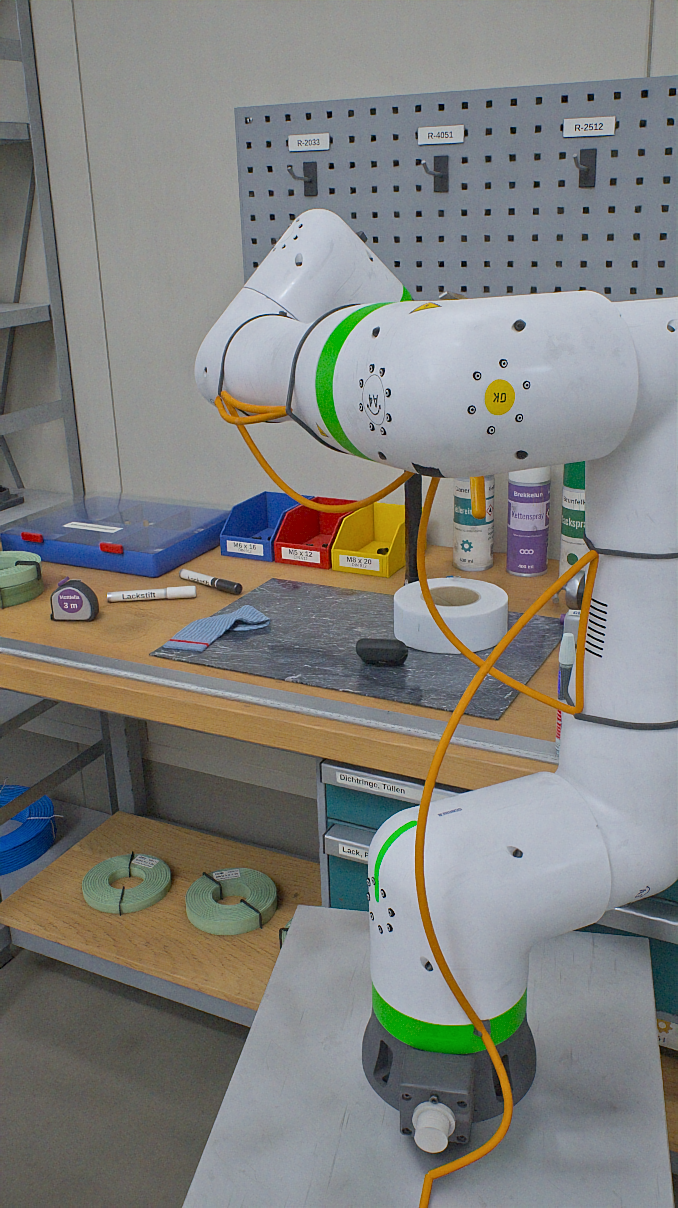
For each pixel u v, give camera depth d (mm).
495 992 881
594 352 744
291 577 1770
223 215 1891
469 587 1534
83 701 1431
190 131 1867
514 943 876
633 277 1601
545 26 1560
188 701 1348
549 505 1717
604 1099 927
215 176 1874
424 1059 885
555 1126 902
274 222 1831
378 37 1672
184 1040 1994
